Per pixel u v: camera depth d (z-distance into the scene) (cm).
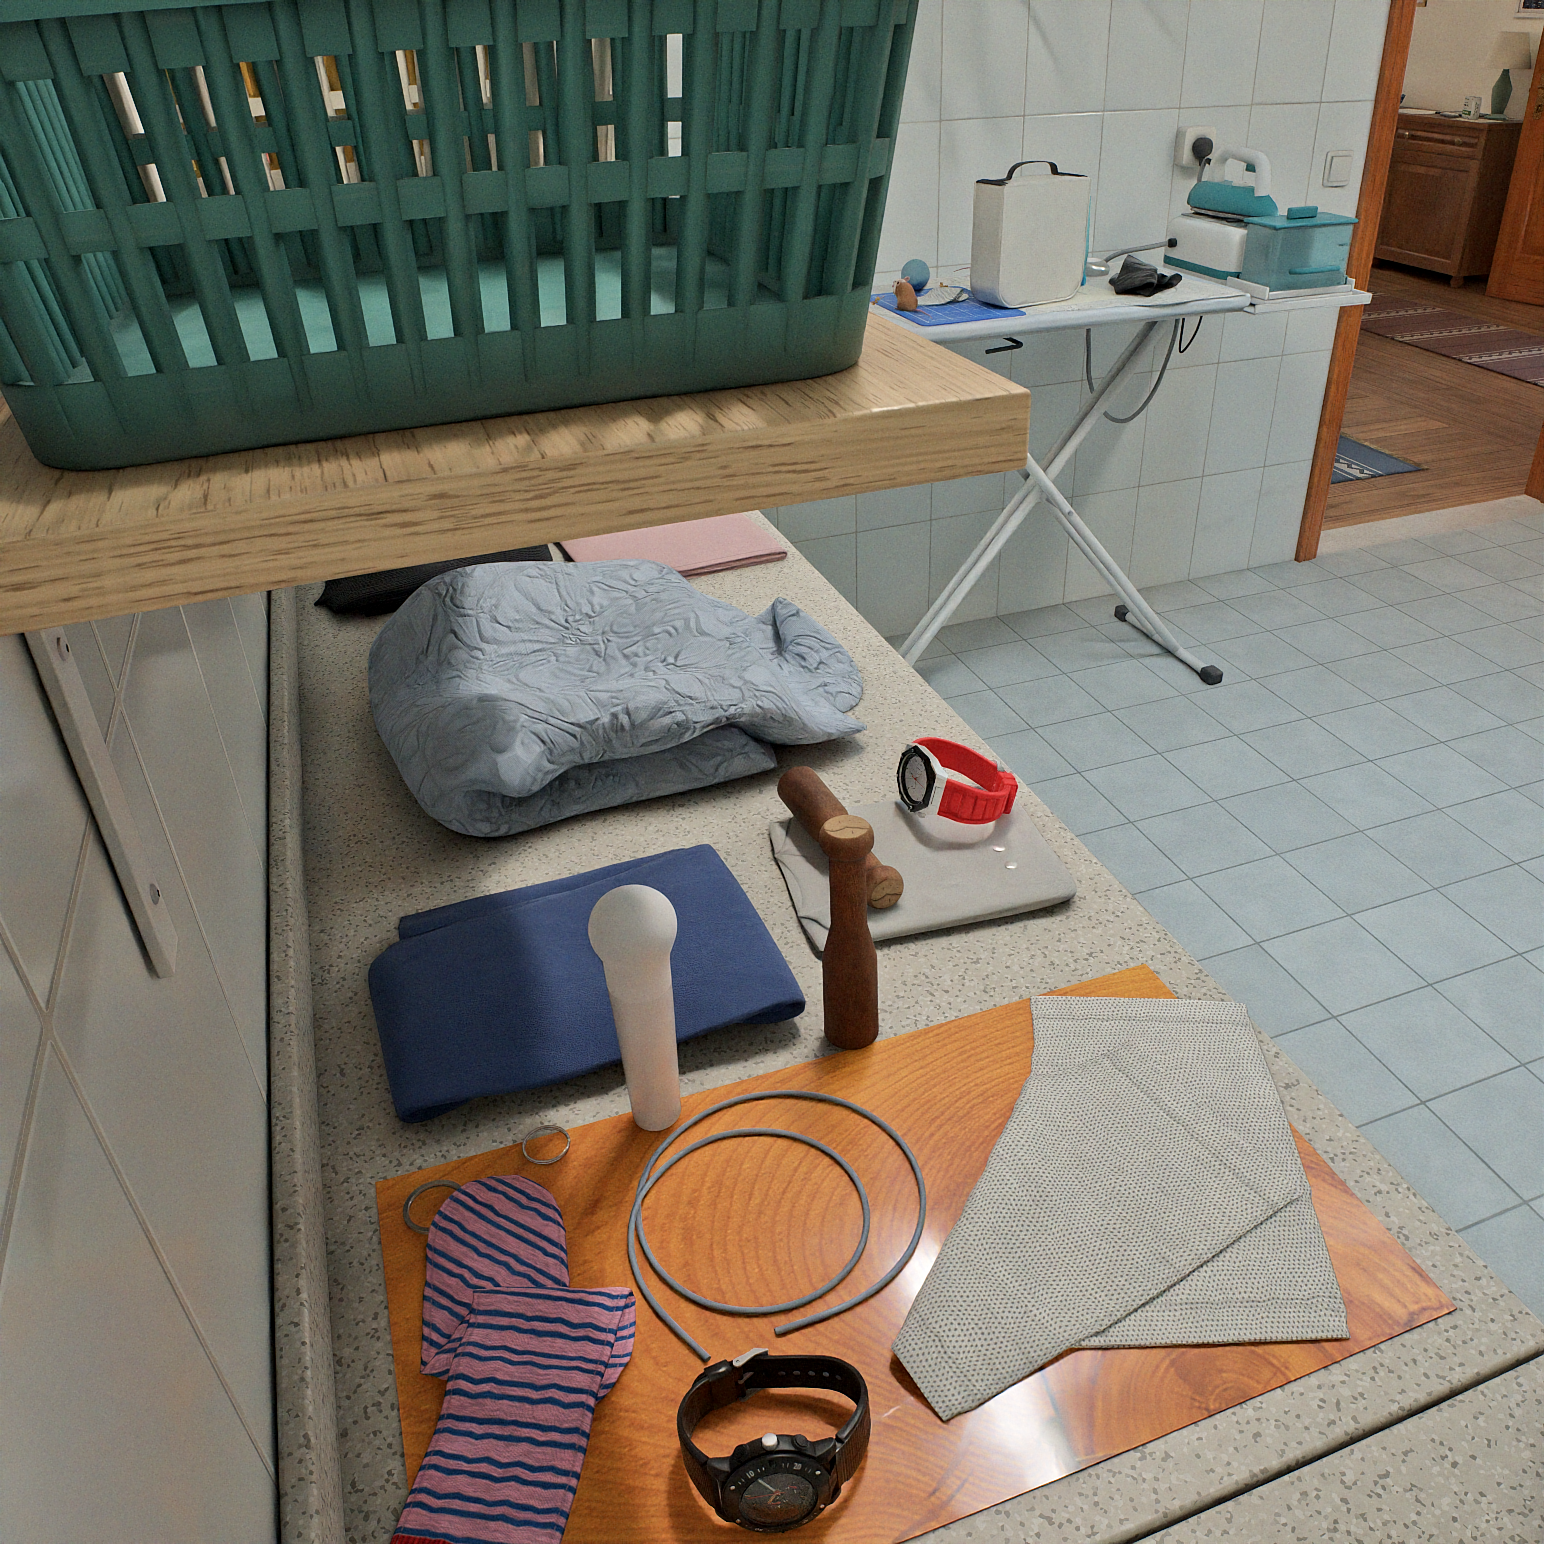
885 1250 58.6
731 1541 47.5
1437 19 672.9
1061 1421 51.1
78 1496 27.6
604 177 31.8
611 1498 49.0
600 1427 51.6
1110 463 316.8
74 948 36.9
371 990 72.8
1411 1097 183.6
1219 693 289.8
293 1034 65.4
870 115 33.0
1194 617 324.5
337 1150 65.0
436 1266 58.3
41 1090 31.6
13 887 32.8
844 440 34.2
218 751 70.2
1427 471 415.2
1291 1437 50.1
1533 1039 192.4
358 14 27.7
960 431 35.3
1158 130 276.5
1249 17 270.1
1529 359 534.5
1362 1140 63.1
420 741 86.7
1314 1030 196.3
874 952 67.9
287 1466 45.5
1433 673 294.8
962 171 266.4
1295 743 269.9
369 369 32.8
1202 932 217.7
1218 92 276.6
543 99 52.2
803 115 32.5
